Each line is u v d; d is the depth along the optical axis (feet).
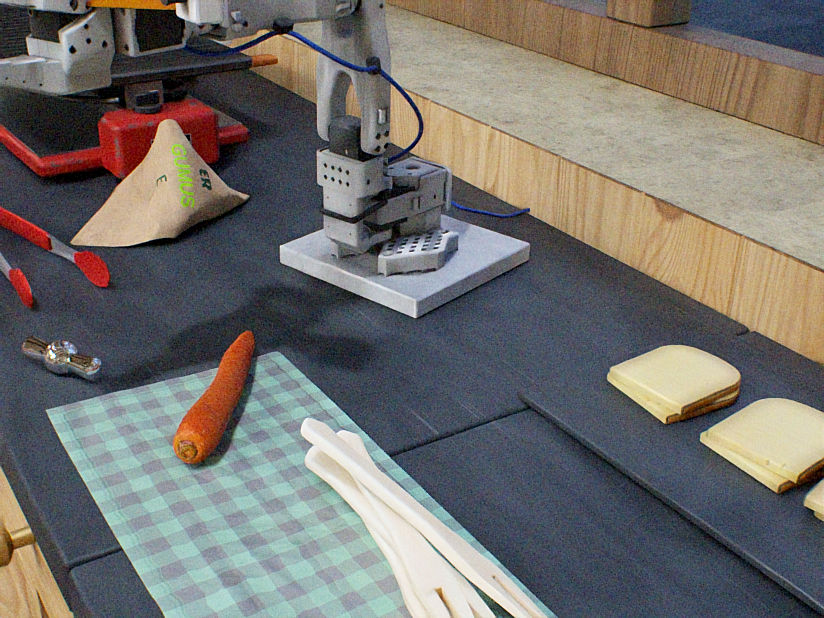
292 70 4.764
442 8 5.086
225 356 2.409
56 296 2.812
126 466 2.118
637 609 1.786
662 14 3.975
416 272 2.871
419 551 1.797
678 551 1.926
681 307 2.847
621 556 1.909
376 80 2.564
